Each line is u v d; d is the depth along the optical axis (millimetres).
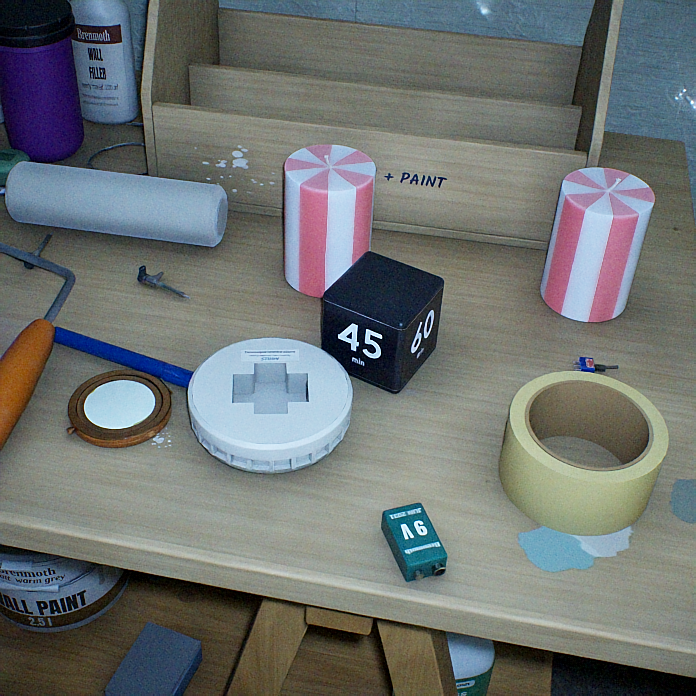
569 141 914
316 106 932
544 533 630
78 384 715
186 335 761
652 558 618
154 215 821
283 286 813
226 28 1009
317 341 762
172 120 844
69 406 685
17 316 770
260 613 725
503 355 759
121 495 639
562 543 624
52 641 1098
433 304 715
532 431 627
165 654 1053
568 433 695
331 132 828
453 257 854
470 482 660
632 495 612
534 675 1092
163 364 717
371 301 695
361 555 611
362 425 696
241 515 631
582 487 602
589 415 681
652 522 640
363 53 1003
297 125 828
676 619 585
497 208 848
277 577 600
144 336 758
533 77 990
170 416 694
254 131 838
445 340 770
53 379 718
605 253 750
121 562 622
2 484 641
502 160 819
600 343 775
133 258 833
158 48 836
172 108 837
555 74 985
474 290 820
